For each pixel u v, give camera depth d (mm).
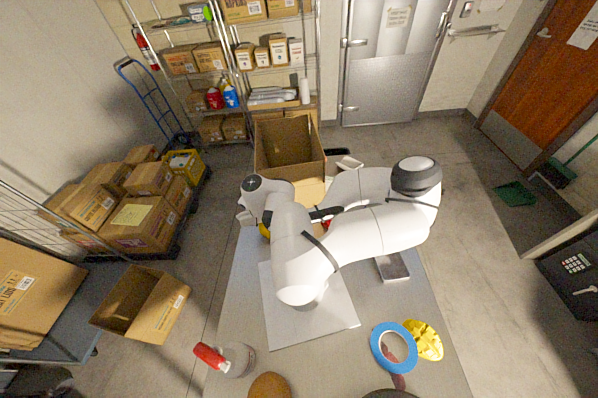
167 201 1909
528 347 1266
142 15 2231
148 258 1922
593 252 1228
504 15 2132
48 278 1521
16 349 1438
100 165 1973
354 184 583
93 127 2085
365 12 2074
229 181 2567
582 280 1285
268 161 1167
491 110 2457
